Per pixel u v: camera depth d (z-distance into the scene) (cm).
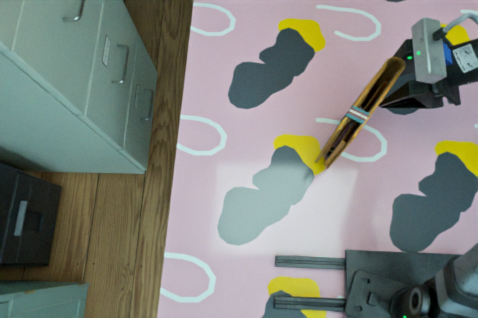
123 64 124.5
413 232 69.7
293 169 73.2
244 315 65.8
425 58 50.8
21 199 130.0
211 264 68.2
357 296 63.2
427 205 71.2
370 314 62.4
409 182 72.4
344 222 70.3
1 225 119.9
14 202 126.2
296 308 64.2
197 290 67.0
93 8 100.2
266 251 68.9
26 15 71.0
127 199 158.3
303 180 72.6
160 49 178.6
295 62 79.9
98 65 104.5
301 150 74.3
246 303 66.3
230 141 74.9
